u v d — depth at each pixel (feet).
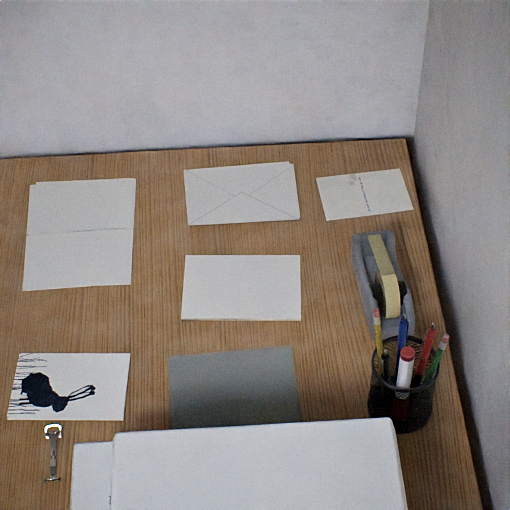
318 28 5.377
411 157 6.057
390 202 5.454
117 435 3.927
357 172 5.600
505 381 4.201
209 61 5.491
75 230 5.359
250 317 4.979
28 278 5.164
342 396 4.712
